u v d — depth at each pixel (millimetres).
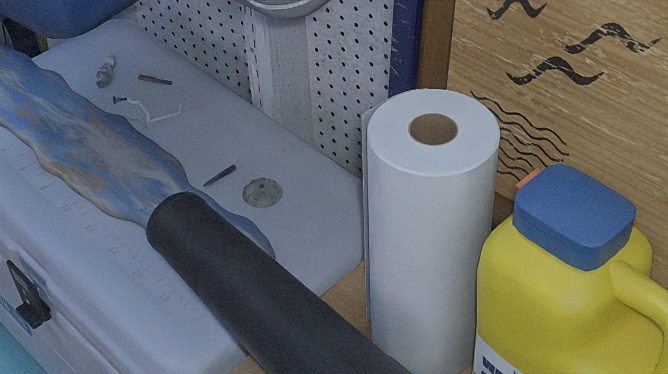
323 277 1235
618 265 850
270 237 1278
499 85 1080
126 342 1201
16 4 900
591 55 981
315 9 1018
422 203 889
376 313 1034
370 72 1419
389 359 949
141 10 1768
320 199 1322
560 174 874
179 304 1208
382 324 1032
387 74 1395
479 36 1068
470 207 902
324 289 1237
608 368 868
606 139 1015
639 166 1003
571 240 824
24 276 1323
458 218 904
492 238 890
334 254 1254
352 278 1159
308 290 1031
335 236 1274
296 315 988
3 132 1437
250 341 1011
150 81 1503
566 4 973
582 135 1034
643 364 877
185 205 1131
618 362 872
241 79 1661
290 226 1290
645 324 895
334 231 1280
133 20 1788
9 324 1646
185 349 1160
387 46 1364
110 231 1295
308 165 1366
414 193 883
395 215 913
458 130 903
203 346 1162
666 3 899
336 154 1584
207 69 1718
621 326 885
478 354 968
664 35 915
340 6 1388
